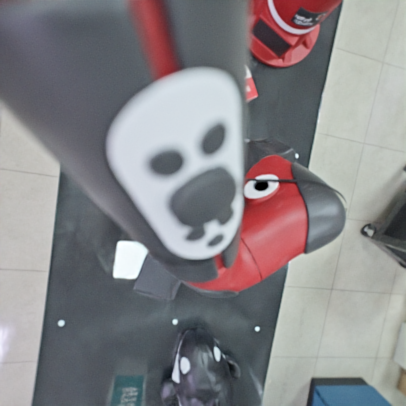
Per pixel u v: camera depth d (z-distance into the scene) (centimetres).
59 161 8.6
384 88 184.9
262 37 55.9
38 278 150.8
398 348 218.6
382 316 213.0
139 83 5.8
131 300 61.1
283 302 190.3
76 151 7.4
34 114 6.4
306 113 64.6
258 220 26.5
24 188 143.0
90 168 8.0
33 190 144.1
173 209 9.4
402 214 179.2
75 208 55.7
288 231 26.0
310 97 64.3
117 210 10.5
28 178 142.8
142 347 63.3
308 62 63.0
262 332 70.4
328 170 183.8
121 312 61.0
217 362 59.6
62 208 55.1
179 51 5.8
